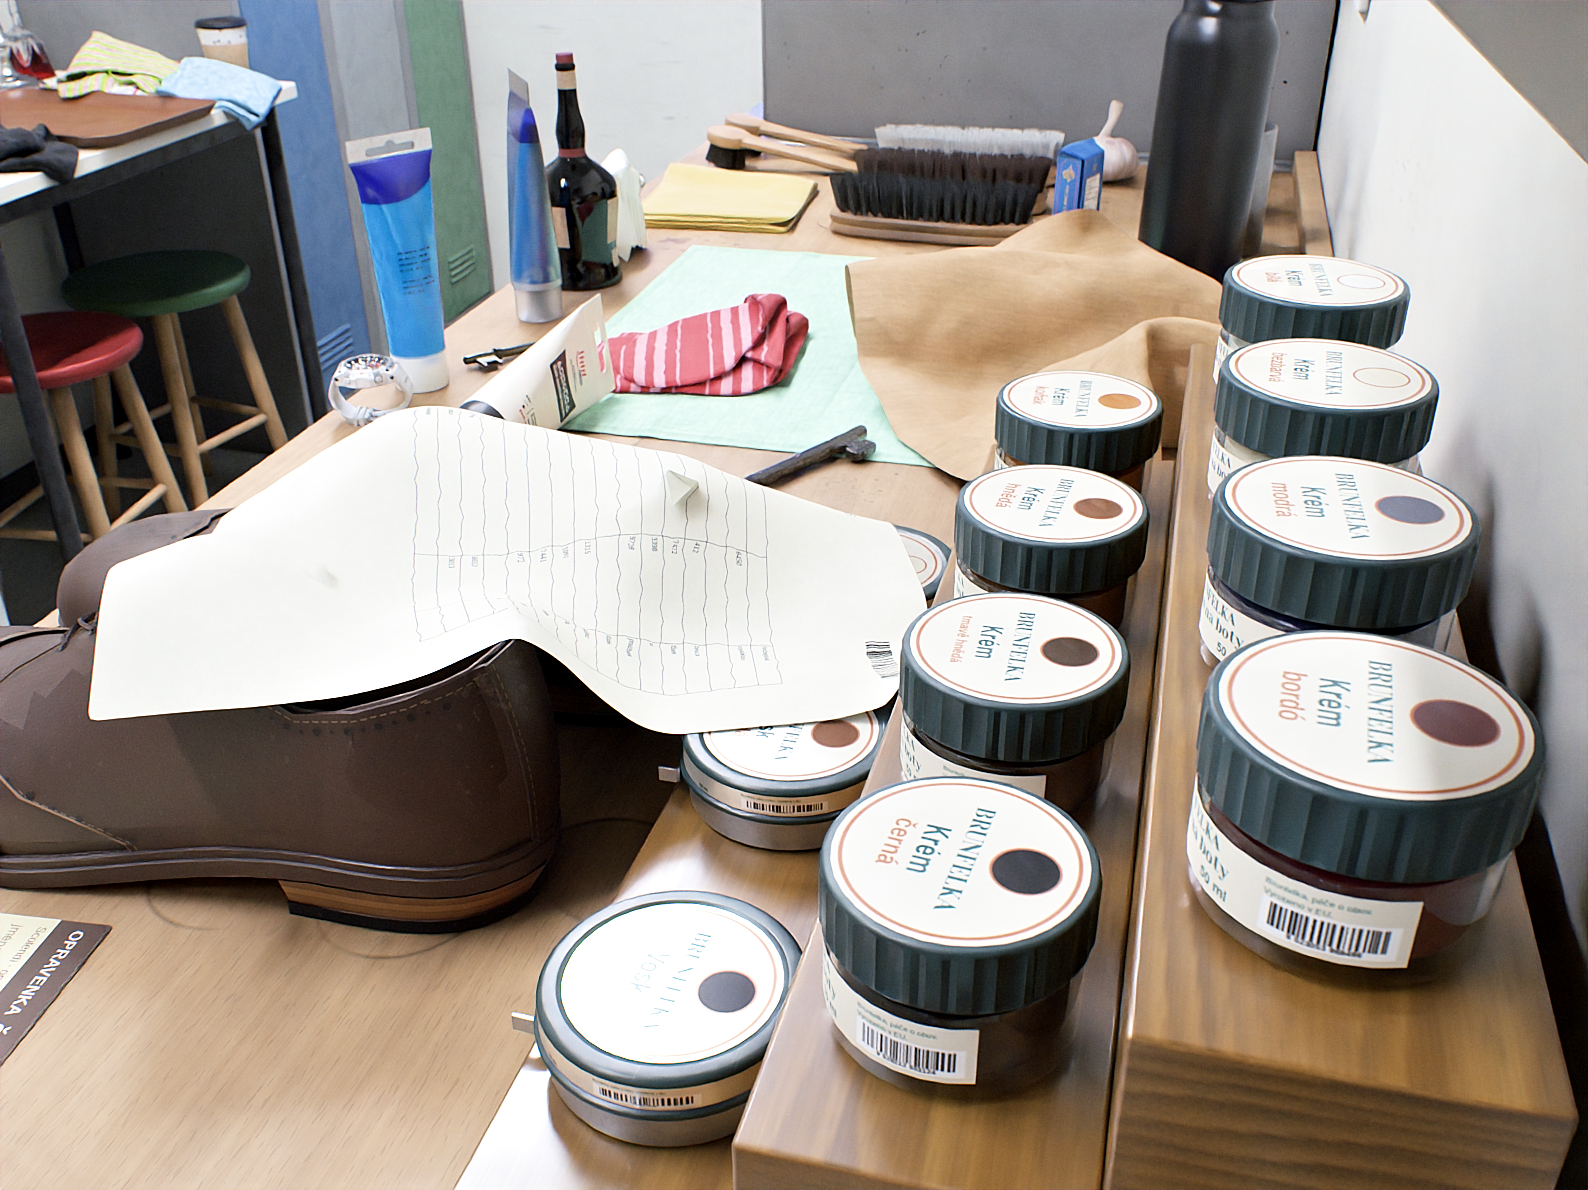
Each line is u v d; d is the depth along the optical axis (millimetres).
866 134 1516
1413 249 735
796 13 1476
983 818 343
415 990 479
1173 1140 285
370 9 2990
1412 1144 270
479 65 3423
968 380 925
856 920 314
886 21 1458
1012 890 321
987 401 902
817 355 980
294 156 2799
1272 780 272
